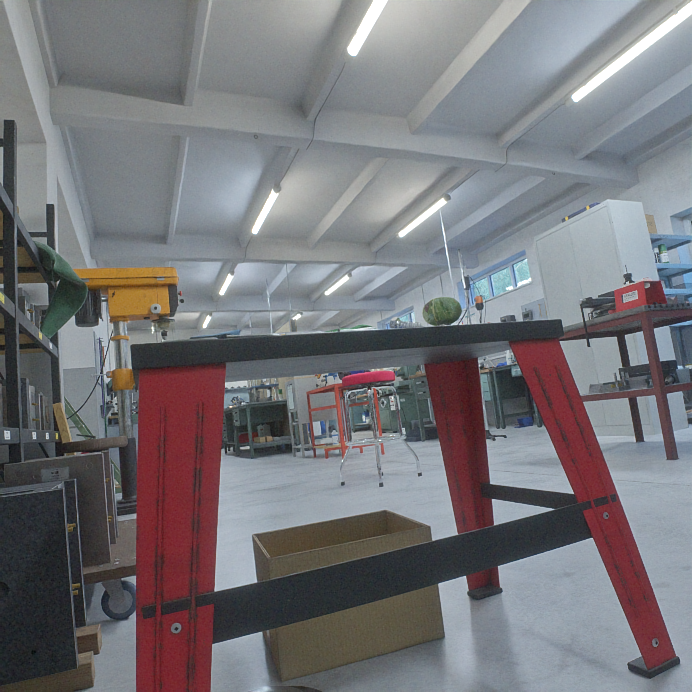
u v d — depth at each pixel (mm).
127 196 5462
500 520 1927
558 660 863
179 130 3851
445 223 7187
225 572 1682
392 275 9205
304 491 3382
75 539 1192
